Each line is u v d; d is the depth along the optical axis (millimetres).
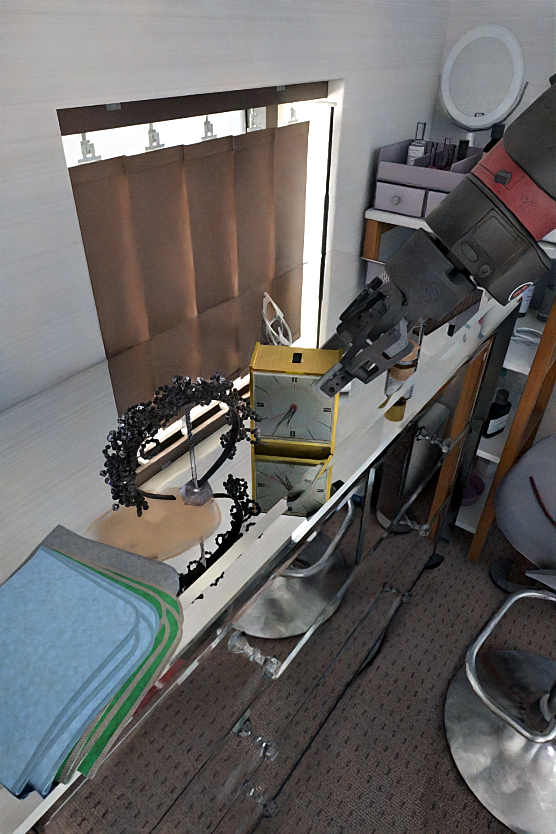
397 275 469
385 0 982
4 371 640
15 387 660
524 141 402
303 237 1155
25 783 323
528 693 1134
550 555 696
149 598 414
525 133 403
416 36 1114
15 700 348
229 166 899
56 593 410
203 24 687
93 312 713
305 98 954
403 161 1205
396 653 1259
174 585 438
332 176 1074
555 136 390
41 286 639
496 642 1285
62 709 343
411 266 461
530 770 1027
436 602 1373
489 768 1044
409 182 1100
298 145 1023
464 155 1106
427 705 1163
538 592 1116
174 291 898
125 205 762
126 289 816
